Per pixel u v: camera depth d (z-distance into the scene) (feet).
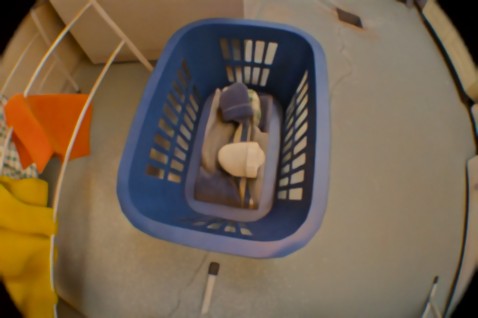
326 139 1.234
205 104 2.264
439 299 1.452
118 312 1.722
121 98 2.369
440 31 2.240
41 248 0.940
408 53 2.533
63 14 1.333
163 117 1.537
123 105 2.339
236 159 1.601
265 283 1.810
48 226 1.031
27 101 0.771
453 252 1.630
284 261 1.857
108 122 2.292
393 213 1.899
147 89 1.373
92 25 1.680
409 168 2.014
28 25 1.108
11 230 0.745
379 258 1.787
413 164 2.023
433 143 2.080
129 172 1.231
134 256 1.901
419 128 2.142
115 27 1.319
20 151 0.864
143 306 1.757
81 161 2.183
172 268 1.870
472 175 1.670
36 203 1.029
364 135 2.134
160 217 1.276
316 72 1.361
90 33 1.820
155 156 2.153
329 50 2.459
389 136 2.123
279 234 1.214
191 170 2.090
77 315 1.566
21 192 0.883
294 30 1.483
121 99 2.365
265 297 1.773
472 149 2.015
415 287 1.611
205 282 1.830
